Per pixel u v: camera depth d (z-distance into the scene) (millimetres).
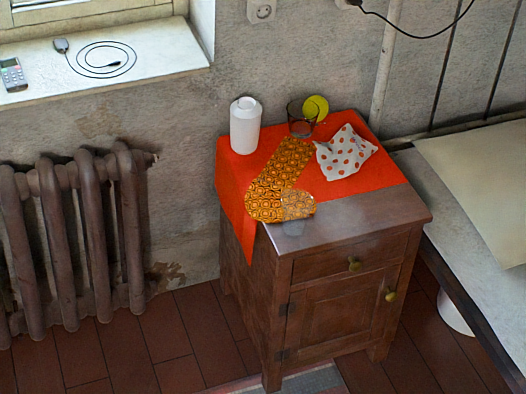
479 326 1956
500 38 2313
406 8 2123
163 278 2490
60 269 2055
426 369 2343
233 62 2048
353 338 2219
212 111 2129
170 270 2477
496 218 1940
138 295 2219
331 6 2037
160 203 2280
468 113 2476
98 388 2275
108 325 2435
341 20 2076
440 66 2304
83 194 1934
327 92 2221
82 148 2062
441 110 2425
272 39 2042
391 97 2318
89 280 2290
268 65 2091
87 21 2068
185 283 2541
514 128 2149
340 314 2128
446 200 2122
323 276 1987
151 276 2466
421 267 2630
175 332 2421
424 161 2231
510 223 1920
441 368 2347
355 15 2081
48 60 1979
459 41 2266
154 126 2096
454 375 2330
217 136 2191
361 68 2206
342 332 2197
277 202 1964
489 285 1936
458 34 2247
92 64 1971
